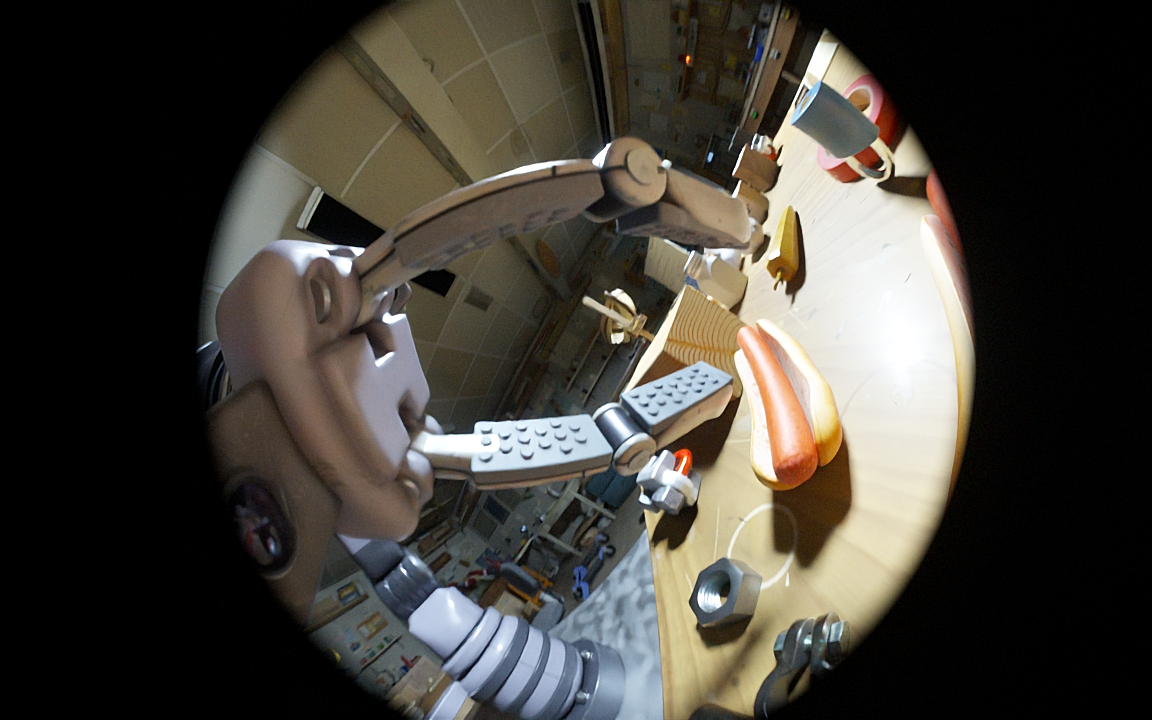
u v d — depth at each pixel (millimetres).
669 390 54
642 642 115
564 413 3000
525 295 2482
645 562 285
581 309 3162
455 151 666
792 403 58
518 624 136
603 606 253
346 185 359
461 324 1743
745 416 130
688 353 165
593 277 3197
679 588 72
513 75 608
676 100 966
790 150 134
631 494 2290
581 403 3008
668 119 1218
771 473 52
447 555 2186
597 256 3225
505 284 2043
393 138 419
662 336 205
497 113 790
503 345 2587
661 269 1119
